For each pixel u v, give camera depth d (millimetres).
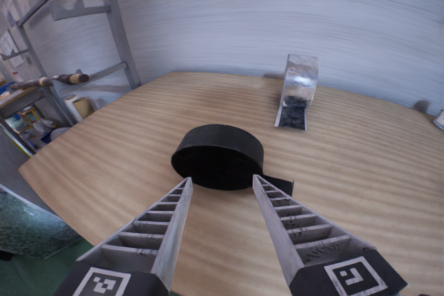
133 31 583
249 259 153
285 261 64
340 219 178
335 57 431
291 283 54
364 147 274
